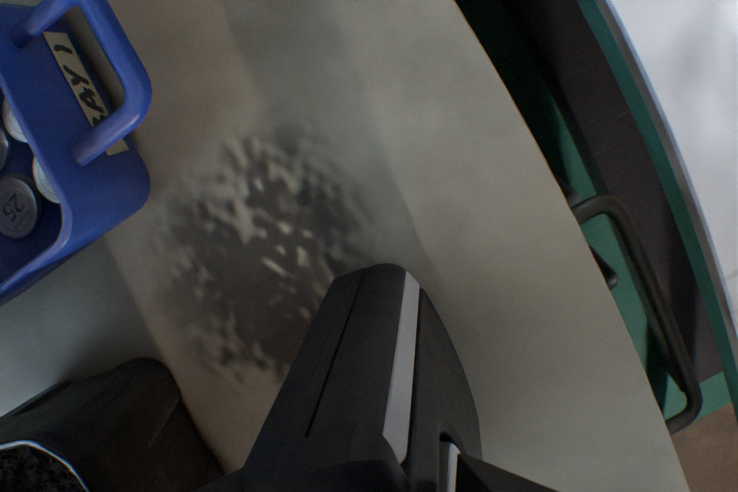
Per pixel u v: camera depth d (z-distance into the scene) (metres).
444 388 0.174
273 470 0.108
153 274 0.232
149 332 0.239
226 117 0.215
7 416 0.207
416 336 0.180
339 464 0.102
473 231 0.218
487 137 0.209
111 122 0.168
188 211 0.223
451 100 0.207
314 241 0.222
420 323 0.188
